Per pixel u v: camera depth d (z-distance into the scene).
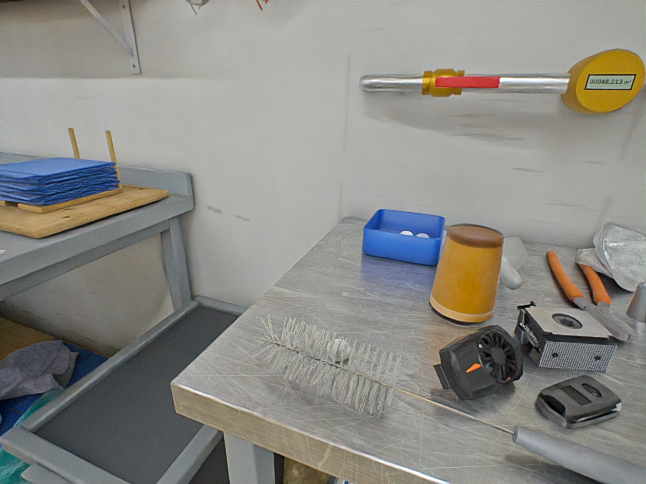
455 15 0.606
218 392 0.320
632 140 0.578
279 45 0.734
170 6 0.793
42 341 1.434
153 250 1.107
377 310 0.449
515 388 0.331
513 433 0.265
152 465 0.551
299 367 0.320
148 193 0.860
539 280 0.532
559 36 0.565
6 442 0.572
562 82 0.515
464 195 0.706
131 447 0.579
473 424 0.294
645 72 0.456
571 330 0.351
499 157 0.658
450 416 0.301
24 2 0.942
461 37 0.614
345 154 0.766
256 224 0.922
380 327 0.416
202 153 0.905
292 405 0.308
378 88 0.615
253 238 0.943
